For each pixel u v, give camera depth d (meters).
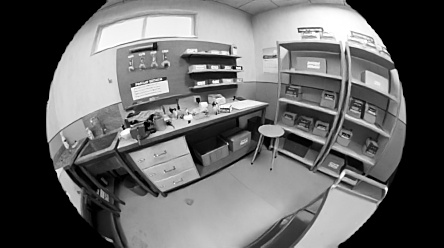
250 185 1.073
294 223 0.293
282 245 0.161
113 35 0.415
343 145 0.767
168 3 0.503
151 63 0.843
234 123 1.953
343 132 0.745
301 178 1.021
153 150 0.682
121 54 0.575
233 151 1.483
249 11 1.062
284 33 1.050
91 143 0.527
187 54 0.954
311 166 1.076
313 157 1.194
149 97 0.974
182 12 0.741
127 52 0.611
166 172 0.765
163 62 0.886
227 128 1.891
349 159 0.767
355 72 0.527
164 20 0.730
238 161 1.492
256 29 1.354
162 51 0.852
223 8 0.934
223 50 1.274
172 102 1.193
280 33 1.097
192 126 0.793
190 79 1.189
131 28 0.530
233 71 1.400
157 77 0.949
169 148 0.763
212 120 0.886
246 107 1.125
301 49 0.953
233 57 1.335
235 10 1.045
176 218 0.632
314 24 0.601
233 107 1.146
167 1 0.469
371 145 0.384
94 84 0.496
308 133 1.142
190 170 0.962
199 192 0.999
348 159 0.782
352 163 0.712
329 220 0.102
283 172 1.188
